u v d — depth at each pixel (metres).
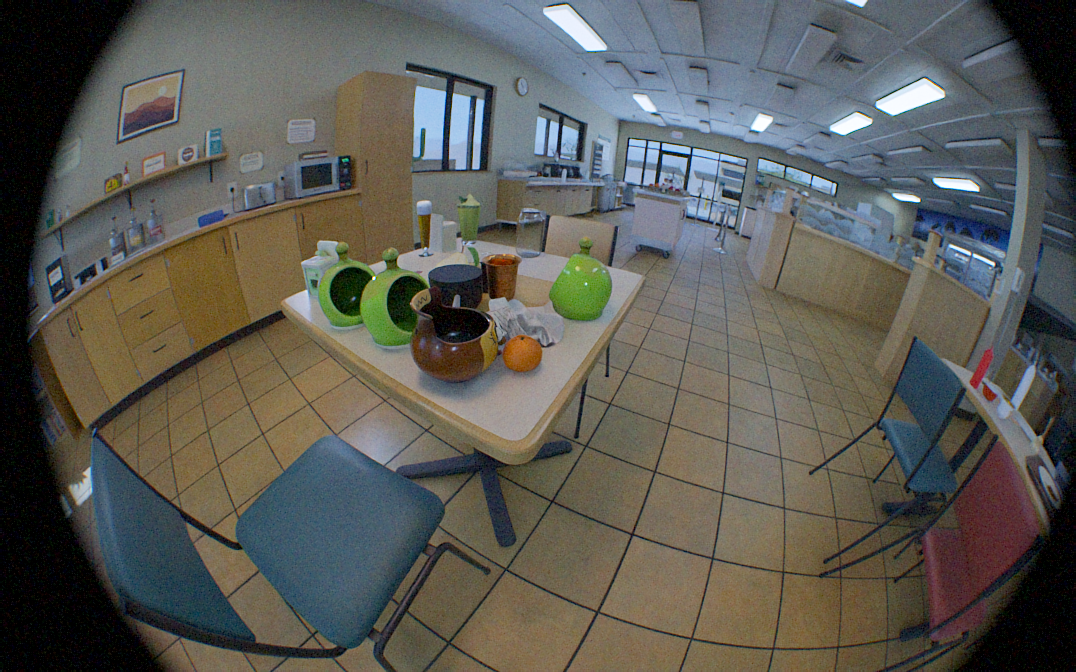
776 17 1.370
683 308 2.654
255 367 1.279
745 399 1.555
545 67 4.248
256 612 0.286
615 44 3.015
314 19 1.196
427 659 0.411
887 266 2.613
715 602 0.607
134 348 0.591
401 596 0.571
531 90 4.410
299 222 1.693
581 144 6.939
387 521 0.449
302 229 1.736
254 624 0.243
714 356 1.959
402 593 0.581
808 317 2.848
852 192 6.014
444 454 1.107
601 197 7.512
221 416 0.887
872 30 0.758
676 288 3.117
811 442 1.218
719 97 4.255
